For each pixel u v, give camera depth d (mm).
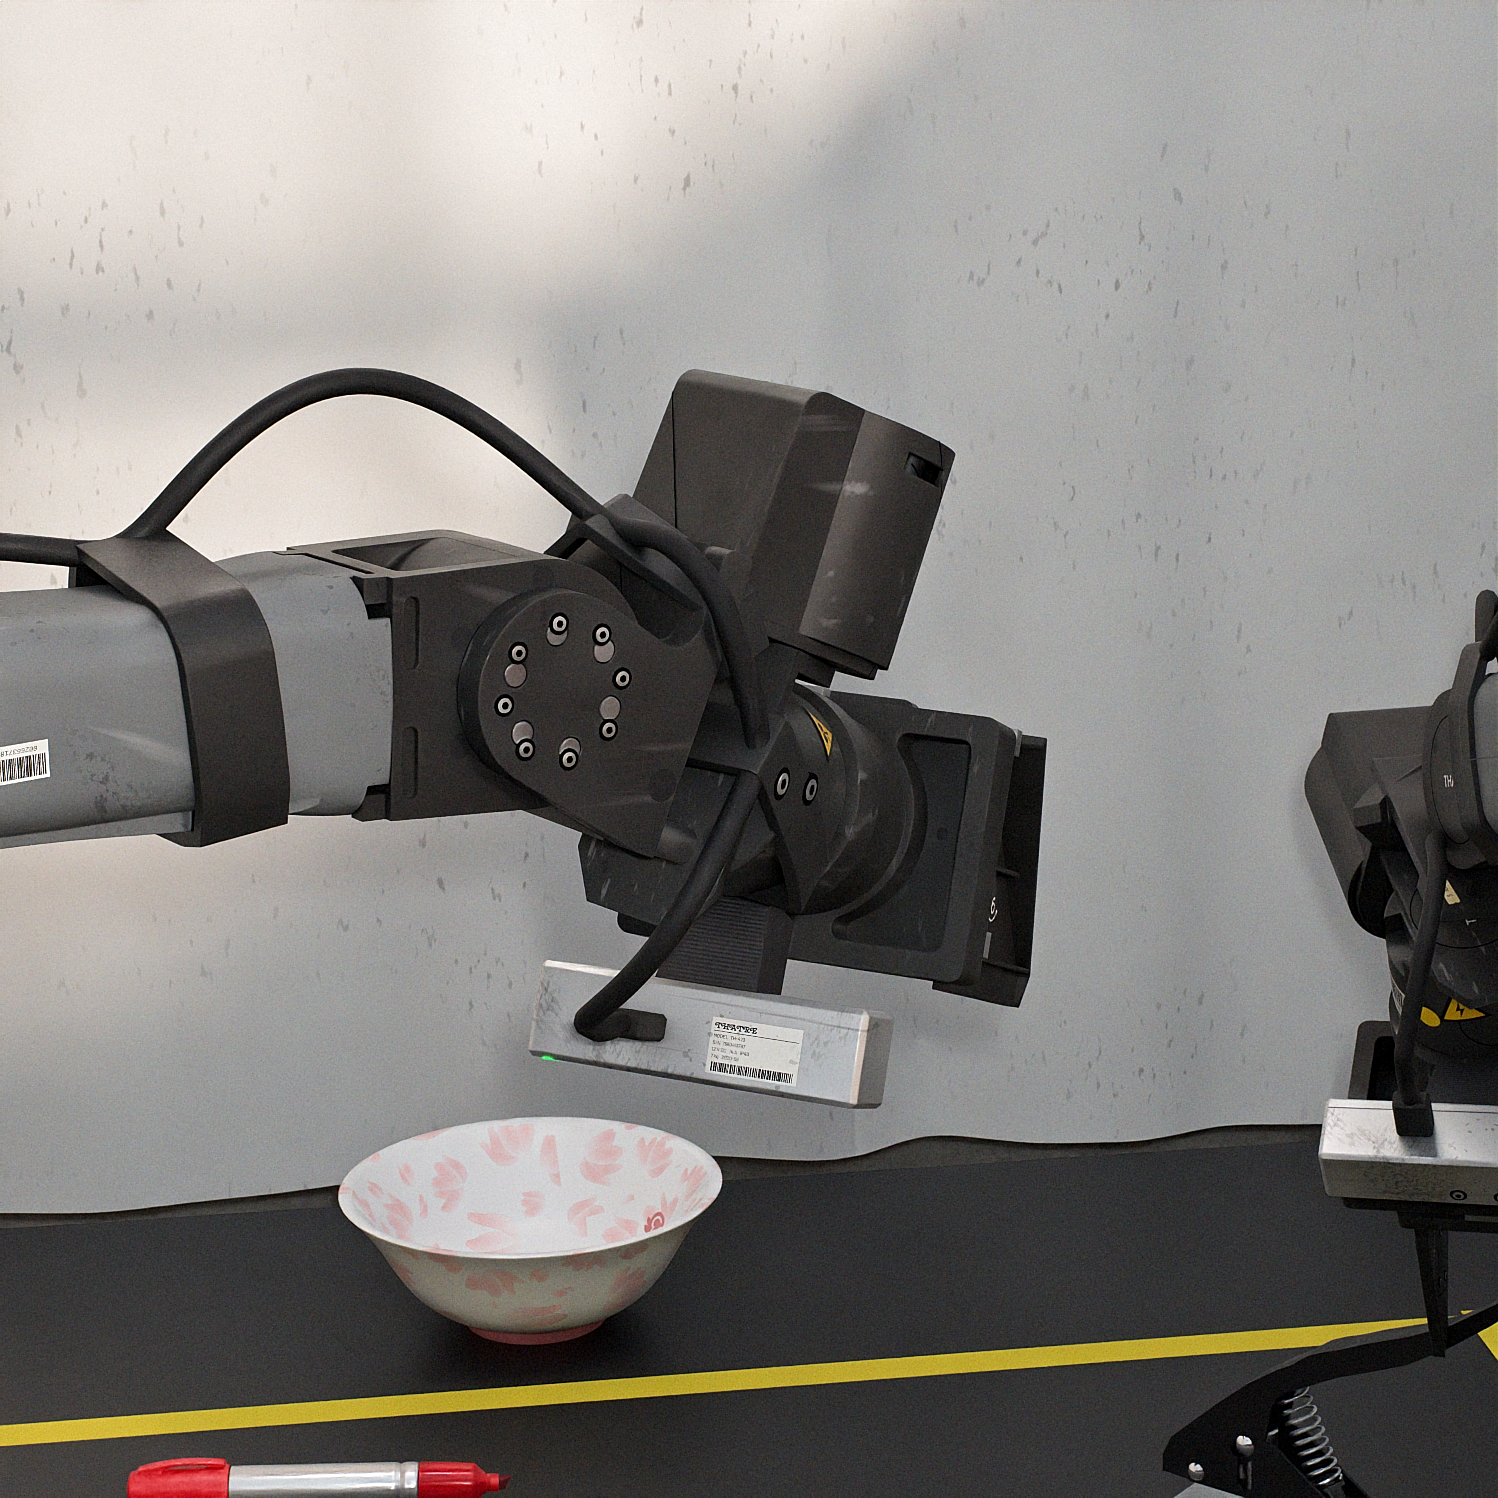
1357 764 1233
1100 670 1774
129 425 1688
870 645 876
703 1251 1705
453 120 1670
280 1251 1718
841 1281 1666
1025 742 982
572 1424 1521
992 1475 1464
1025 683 1777
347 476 1717
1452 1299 1629
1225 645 1791
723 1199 1770
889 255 1729
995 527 1760
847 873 920
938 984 973
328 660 787
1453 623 1792
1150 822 1798
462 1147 1685
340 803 799
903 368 1745
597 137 1696
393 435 1710
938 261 1733
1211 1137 2098
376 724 796
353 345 1701
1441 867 1152
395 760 803
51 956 1741
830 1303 1641
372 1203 1626
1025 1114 1835
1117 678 1776
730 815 836
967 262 1730
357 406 1708
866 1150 1828
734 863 865
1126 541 1760
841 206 1709
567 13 1678
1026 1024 1822
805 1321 1622
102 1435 1521
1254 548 1780
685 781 867
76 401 1680
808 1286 1661
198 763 772
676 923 827
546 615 808
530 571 815
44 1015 1748
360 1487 1438
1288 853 1818
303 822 1753
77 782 759
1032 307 1730
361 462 1715
